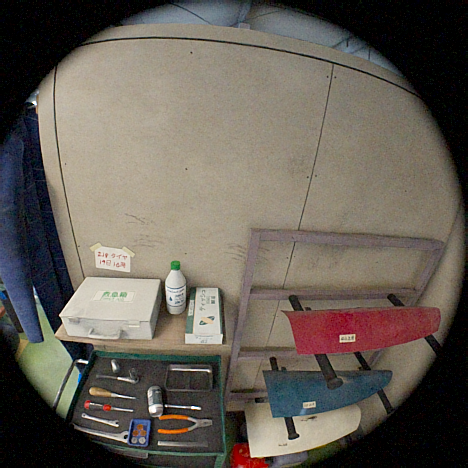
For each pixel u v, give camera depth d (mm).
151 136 584
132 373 793
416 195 717
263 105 567
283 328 973
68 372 775
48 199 658
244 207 697
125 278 767
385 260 841
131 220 691
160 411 705
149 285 745
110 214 677
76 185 626
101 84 511
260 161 636
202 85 536
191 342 644
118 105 540
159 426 687
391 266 859
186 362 944
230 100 557
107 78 506
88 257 741
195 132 588
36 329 631
